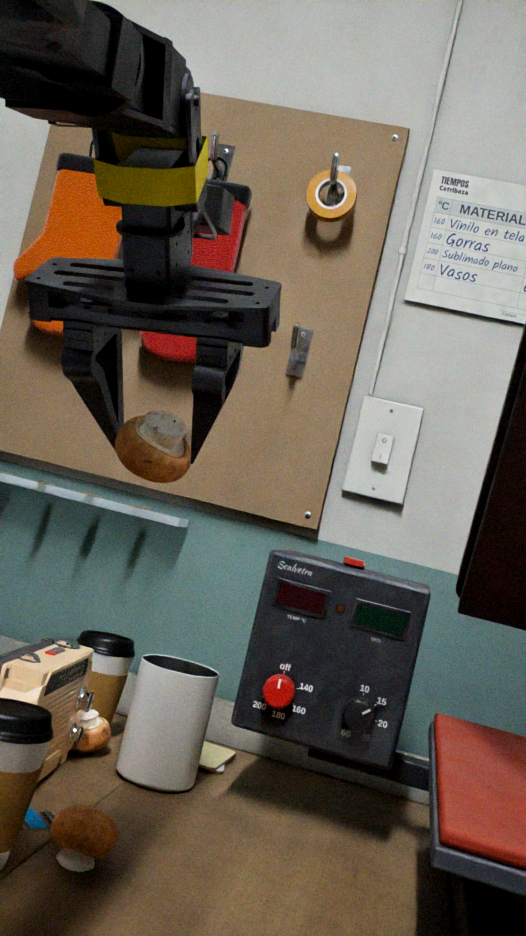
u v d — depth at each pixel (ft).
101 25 1.191
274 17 4.022
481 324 3.788
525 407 2.251
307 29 3.995
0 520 4.047
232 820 2.919
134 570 3.937
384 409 3.784
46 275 1.892
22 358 4.030
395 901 2.592
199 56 4.062
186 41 4.077
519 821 1.872
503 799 2.018
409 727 3.714
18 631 3.997
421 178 3.834
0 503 4.052
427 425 3.791
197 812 2.912
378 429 3.782
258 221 3.911
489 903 2.362
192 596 3.890
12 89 1.409
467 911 2.275
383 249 3.873
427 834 3.272
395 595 2.967
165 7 4.104
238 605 3.857
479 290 3.779
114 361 2.025
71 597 3.971
